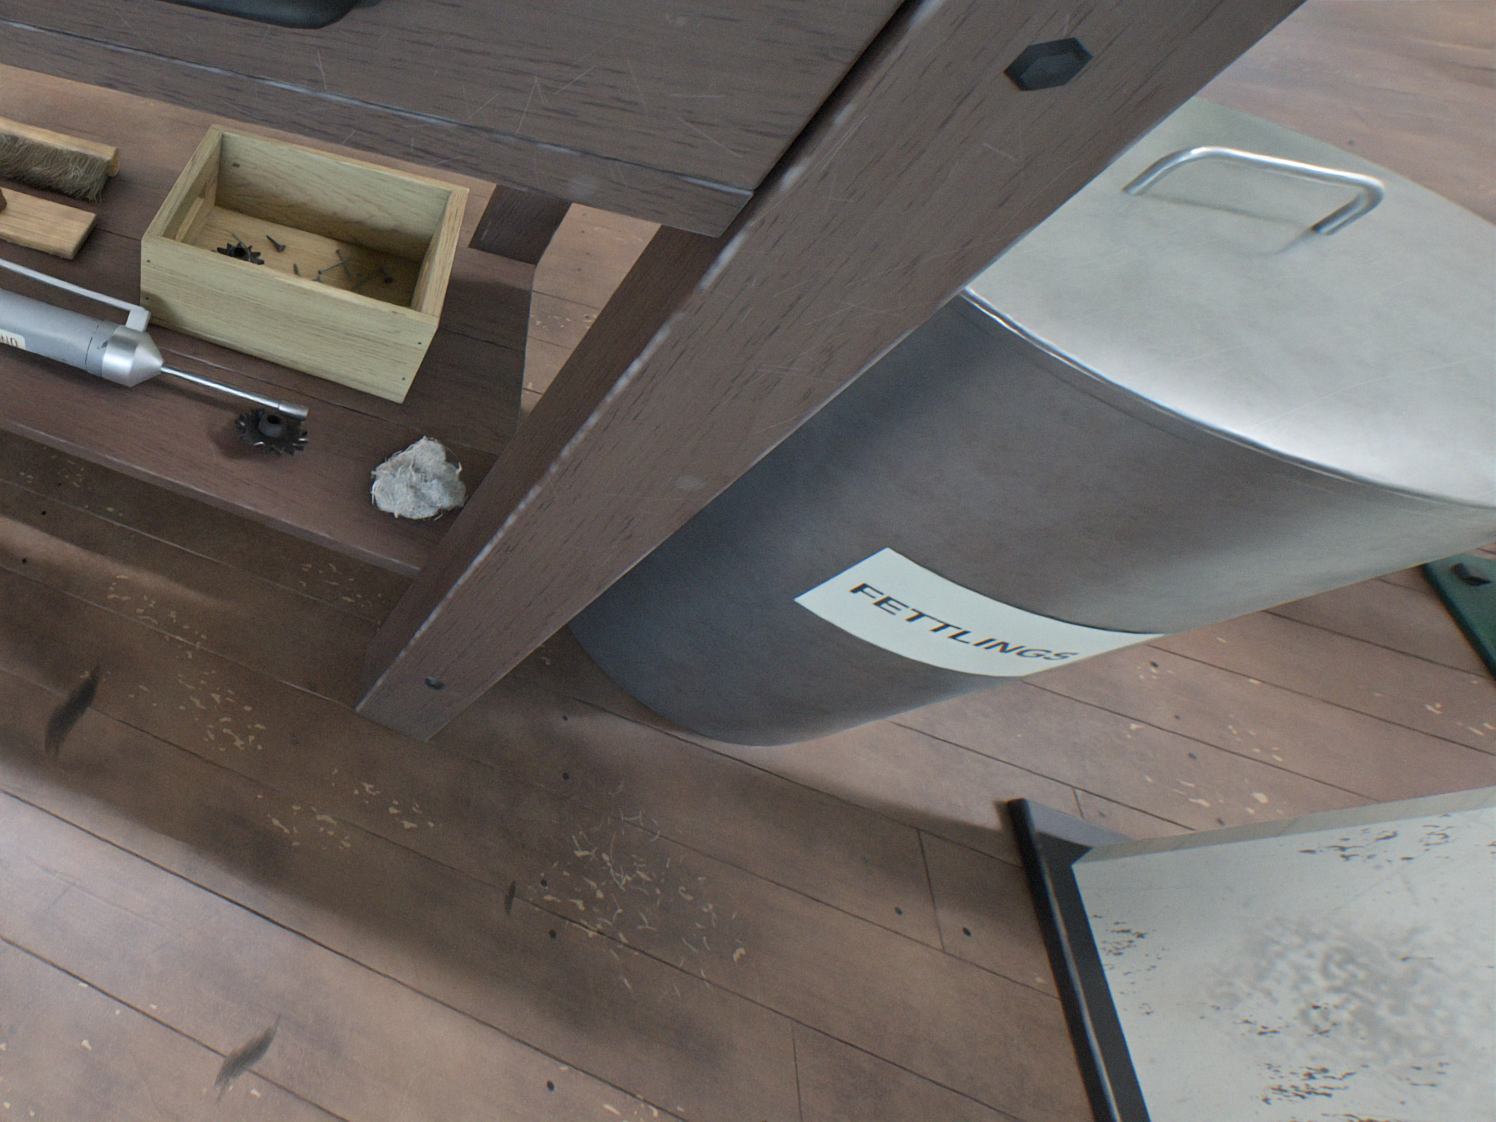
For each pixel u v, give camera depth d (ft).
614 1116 2.077
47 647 2.826
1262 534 1.355
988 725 2.724
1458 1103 1.594
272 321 2.707
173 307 2.856
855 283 0.989
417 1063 2.135
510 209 3.100
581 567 1.622
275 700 2.726
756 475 1.994
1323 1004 1.813
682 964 2.284
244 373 2.833
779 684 2.278
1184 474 1.347
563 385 1.523
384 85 1.056
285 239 3.236
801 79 0.870
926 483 1.651
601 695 2.760
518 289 3.132
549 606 1.770
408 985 2.243
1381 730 2.742
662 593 2.419
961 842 2.496
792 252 0.991
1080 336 1.380
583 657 2.843
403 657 2.239
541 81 0.976
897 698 2.139
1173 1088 2.019
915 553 1.747
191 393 2.768
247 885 2.385
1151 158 1.666
